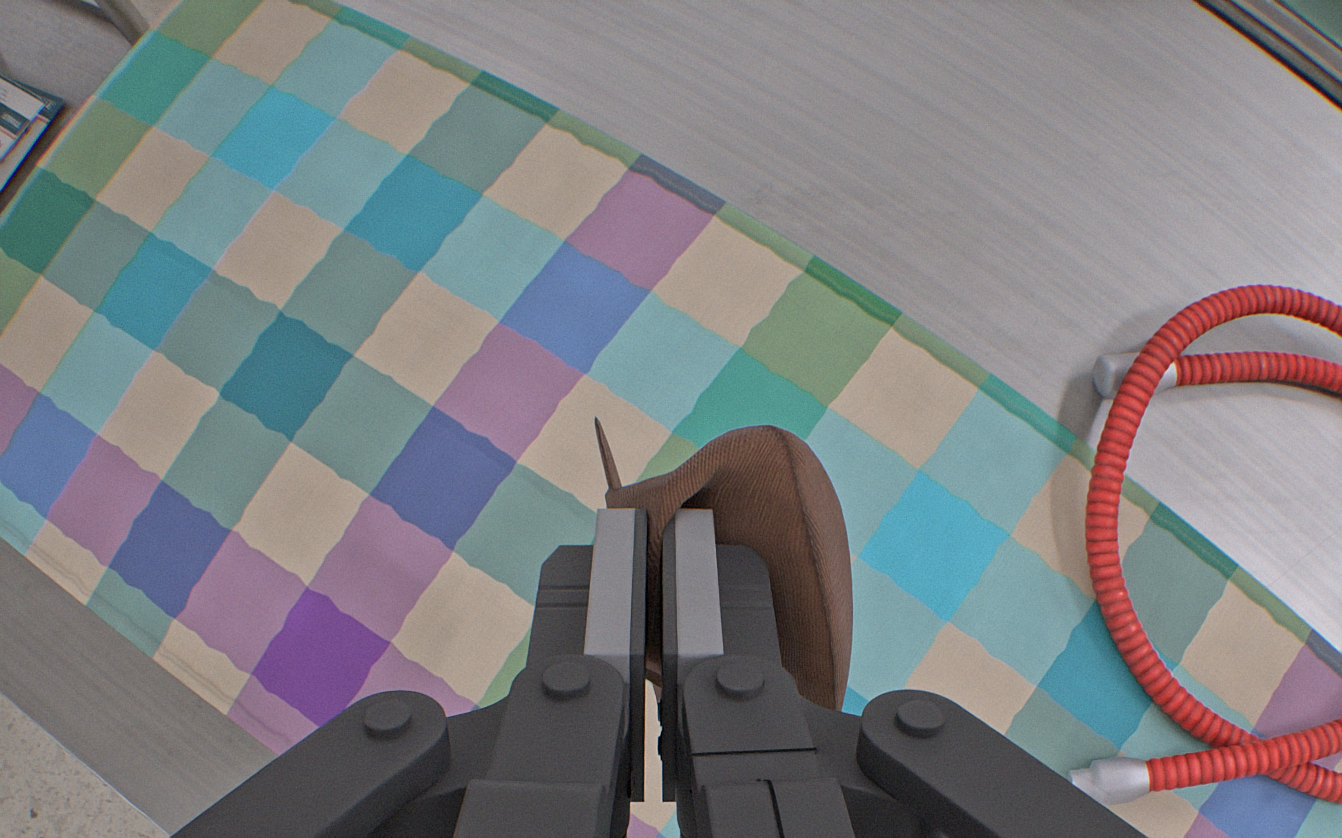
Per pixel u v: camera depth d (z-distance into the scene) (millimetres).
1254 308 458
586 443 479
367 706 118
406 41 460
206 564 476
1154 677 481
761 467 149
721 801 103
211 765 484
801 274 477
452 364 474
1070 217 479
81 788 1362
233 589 478
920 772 115
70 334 464
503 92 464
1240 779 500
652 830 493
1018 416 485
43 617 476
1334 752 478
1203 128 477
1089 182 478
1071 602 492
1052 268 481
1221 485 491
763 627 140
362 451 475
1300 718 499
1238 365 471
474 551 481
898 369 482
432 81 462
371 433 475
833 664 151
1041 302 482
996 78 472
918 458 485
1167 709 486
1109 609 478
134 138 457
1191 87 475
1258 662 497
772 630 140
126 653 479
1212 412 488
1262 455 491
